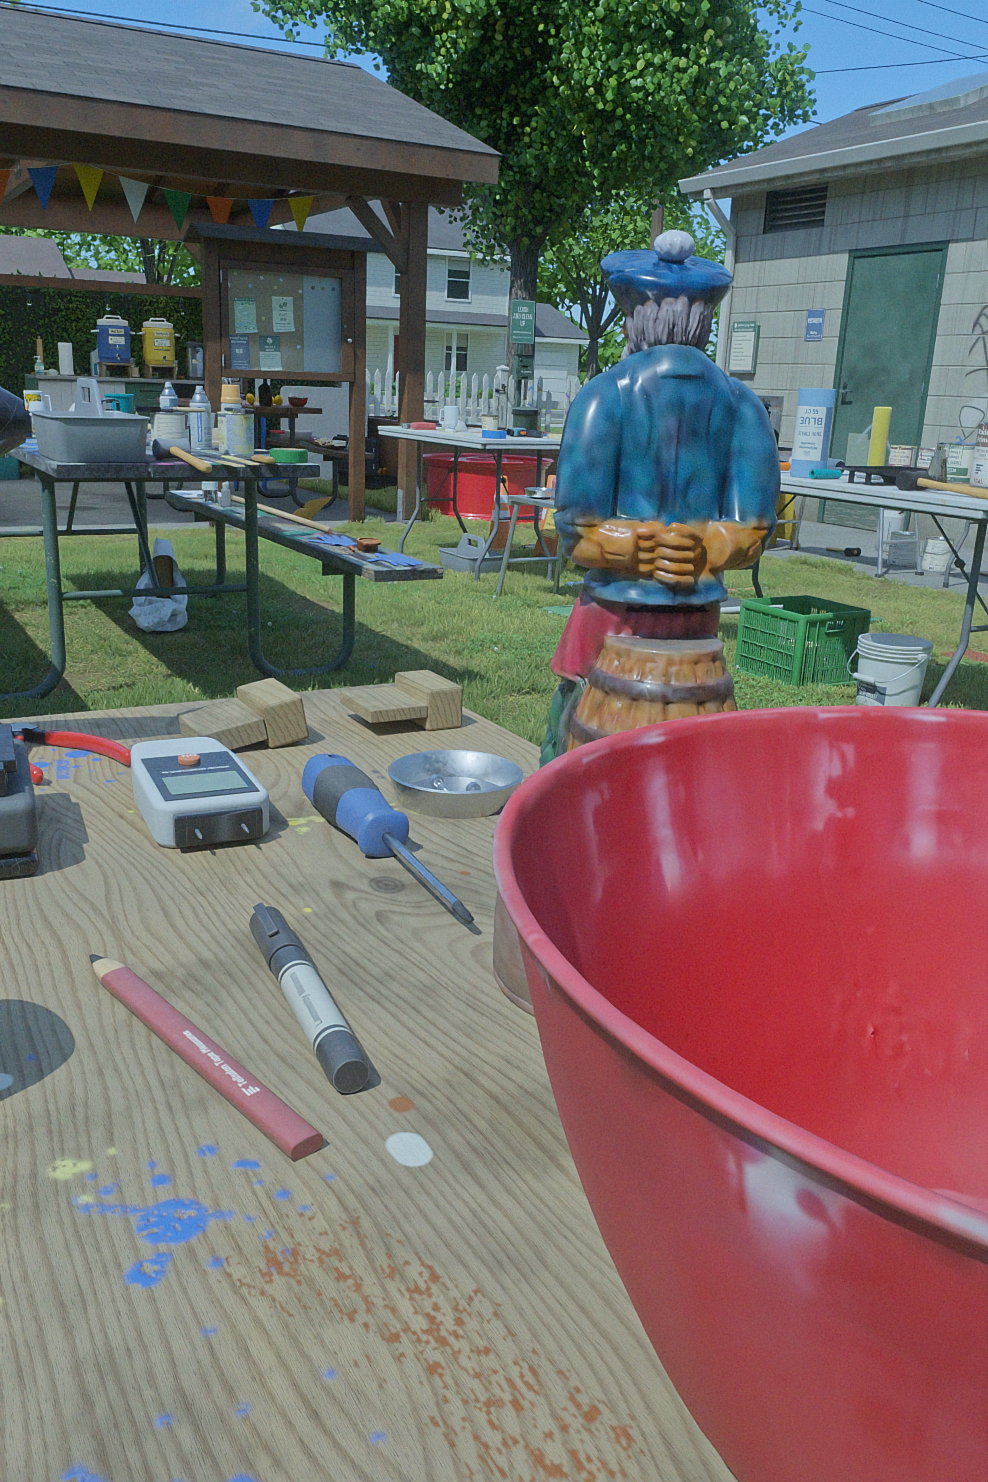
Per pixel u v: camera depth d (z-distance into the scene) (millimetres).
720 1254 195
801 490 3836
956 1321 162
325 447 9115
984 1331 160
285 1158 397
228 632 4637
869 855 397
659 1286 222
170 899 587
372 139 7284
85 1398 302
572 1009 214
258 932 530
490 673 4098
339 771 690
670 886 366
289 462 3391
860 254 8965
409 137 7490
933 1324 165
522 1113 427
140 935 549
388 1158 399
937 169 8289
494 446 5653
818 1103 385
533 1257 357
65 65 7010
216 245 7333
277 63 8679
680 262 438
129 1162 392
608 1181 226
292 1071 447
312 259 7659
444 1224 369
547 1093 440
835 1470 200
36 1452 287
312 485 10511
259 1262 351
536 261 14249
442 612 5080
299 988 478
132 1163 392
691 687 437
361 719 907
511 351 14496
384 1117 421
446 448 10627
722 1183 186
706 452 438
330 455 8913
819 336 9405
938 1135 386
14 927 552
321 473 11625
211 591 3844
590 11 11799
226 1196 378
